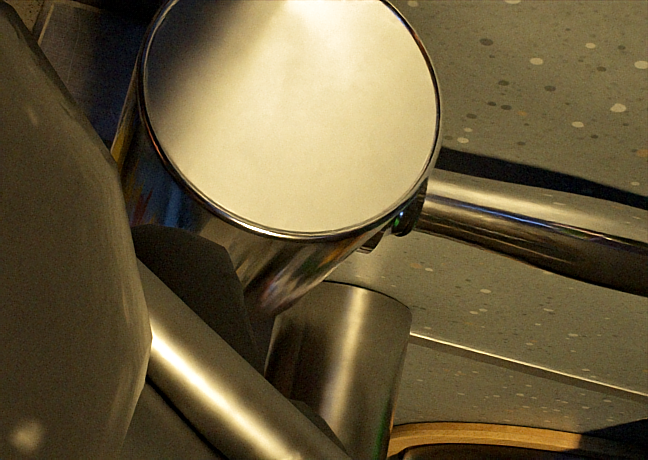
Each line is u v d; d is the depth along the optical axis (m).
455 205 0.216
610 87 0.213
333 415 0.344
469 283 0.338
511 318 0.363
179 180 0.173
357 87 0.188
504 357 0.407
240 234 0.176
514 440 0.510
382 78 0.190
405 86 0.190
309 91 0.185
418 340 0.406
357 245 0.192
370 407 0.350
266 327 0.435
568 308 0.342
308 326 0.357
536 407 0.473
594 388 0.422
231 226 0.174
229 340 0.062
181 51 0.180
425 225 0.218
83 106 1.917
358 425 0.346
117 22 1.985
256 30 0.185
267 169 0.178
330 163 0.182
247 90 0.181
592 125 0.229
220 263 0.064
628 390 0.417
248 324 0.064
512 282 0.330
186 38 0.181
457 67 0.219
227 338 0.062
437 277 0.339
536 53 0.208
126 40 1.978
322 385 0.347
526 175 0.259
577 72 0.211
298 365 0.352
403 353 0.368
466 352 0.409
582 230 0.221
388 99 0.189
